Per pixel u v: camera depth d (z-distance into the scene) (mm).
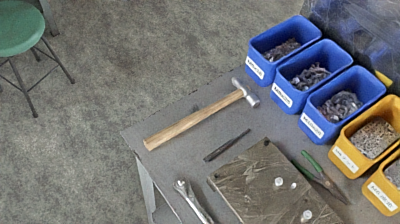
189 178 900
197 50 2257
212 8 2463
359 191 903
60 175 1787
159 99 2051
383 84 940
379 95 920
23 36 1631
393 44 884
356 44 975
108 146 1882
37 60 2144
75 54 2195
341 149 882
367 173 930
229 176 865
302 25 1076
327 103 996
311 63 1077
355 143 925
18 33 1639
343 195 895
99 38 2272
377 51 931
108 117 1974
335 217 825
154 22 2368
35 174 1783
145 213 1707
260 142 918
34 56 2173
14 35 1631
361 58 984
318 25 1055
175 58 2215
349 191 902
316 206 836
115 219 1686
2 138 1878
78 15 2369
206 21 2395
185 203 866
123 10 2413
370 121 1003
